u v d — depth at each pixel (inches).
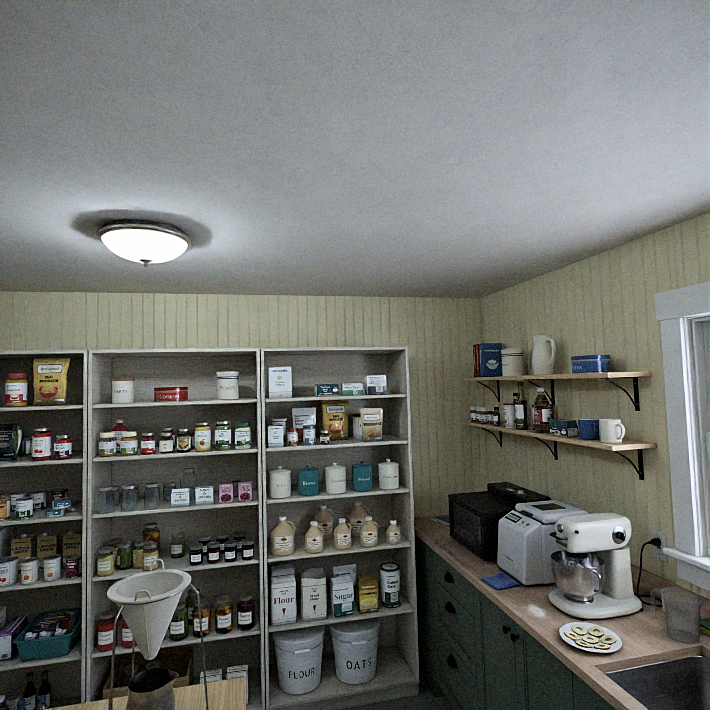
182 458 115.74
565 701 64.58
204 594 114.85
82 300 113.96
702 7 30.65
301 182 55.50
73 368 111.64
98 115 40.83
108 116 41.02
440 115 42.29
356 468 112.13
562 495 102.89
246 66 35.10
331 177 54.38
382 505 126.15
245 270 96.95
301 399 108.89
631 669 61.94
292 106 40.30
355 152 48.64
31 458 100.76
